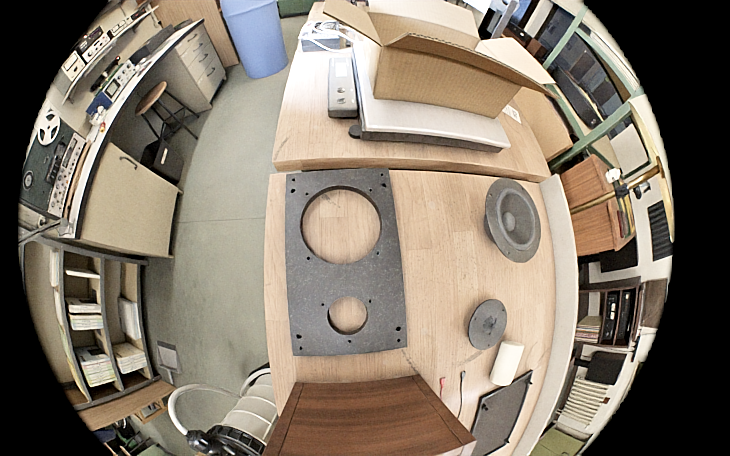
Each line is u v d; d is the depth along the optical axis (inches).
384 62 8.24
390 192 11.09
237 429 13.96
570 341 6.99
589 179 13.91
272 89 54.31
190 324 36.60
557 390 5.82
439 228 11.31
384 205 10.89
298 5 66.30
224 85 56.08
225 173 46.30
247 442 12.54
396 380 8.81
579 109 12.32
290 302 9.55
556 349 8.26
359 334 9.24
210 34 40.09
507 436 6.57
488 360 9.21
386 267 10.09
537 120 19.96
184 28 25.56
